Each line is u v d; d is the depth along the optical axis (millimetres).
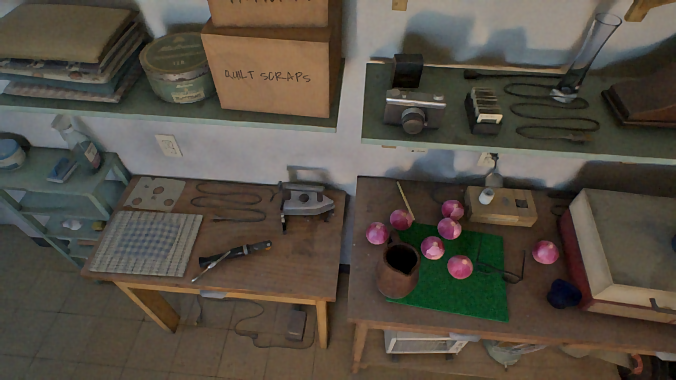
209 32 796
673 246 1046
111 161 1490
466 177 1443
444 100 839
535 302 1173
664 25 938
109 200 1597
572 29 967
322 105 900
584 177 1382
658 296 1010
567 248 1245
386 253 1082
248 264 1361
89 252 1863
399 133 884
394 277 1061
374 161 1421
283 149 1417
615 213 1137
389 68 1040
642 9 892
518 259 1263
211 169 1551
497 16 959
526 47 1016
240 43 798
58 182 1417
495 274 1226
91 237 1695
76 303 2055
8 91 974
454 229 1247
